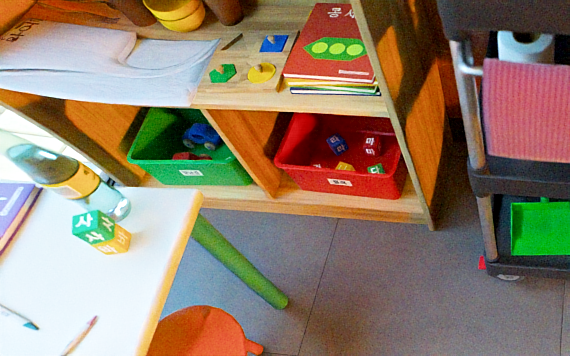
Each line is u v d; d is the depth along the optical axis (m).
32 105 1.177
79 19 1.186
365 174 1.283
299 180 1.366
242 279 1.191
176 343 1.050
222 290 1.391
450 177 1.544
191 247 1.452
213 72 1.086
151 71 1.110
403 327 1.334
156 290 0.866
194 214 0.948
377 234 1.460
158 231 0.917
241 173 1.377
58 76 1.104
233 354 1.040
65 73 1.105
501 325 1.331
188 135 1.471
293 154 1.375
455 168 1.558
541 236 1.267
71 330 0.834
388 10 0.943
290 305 1.368
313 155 1.469
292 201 1.407
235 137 1.212
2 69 1.103
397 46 1.013
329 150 1.478
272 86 1.064
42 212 0.939
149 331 0.842
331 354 1.306
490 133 0.695
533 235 1.269
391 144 1.483
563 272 1.208
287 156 1.349
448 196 1.513
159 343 1.052
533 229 1.276
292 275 1.407
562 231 1.272
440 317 1.344
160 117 1.429
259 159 1.323
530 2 0.587
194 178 1.398
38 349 0.822
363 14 0.834
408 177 1.436
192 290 1.392
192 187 1.436
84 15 1.193
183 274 1.414
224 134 1.169
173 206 0.940
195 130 1.444
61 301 0.858
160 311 0.868
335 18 1.097
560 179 0.894
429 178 1.344
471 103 0.756
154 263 0.888
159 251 0.898
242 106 1.067
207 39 1.158
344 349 1.311
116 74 1.104
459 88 0.734
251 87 1.065
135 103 1.072
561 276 1.228
